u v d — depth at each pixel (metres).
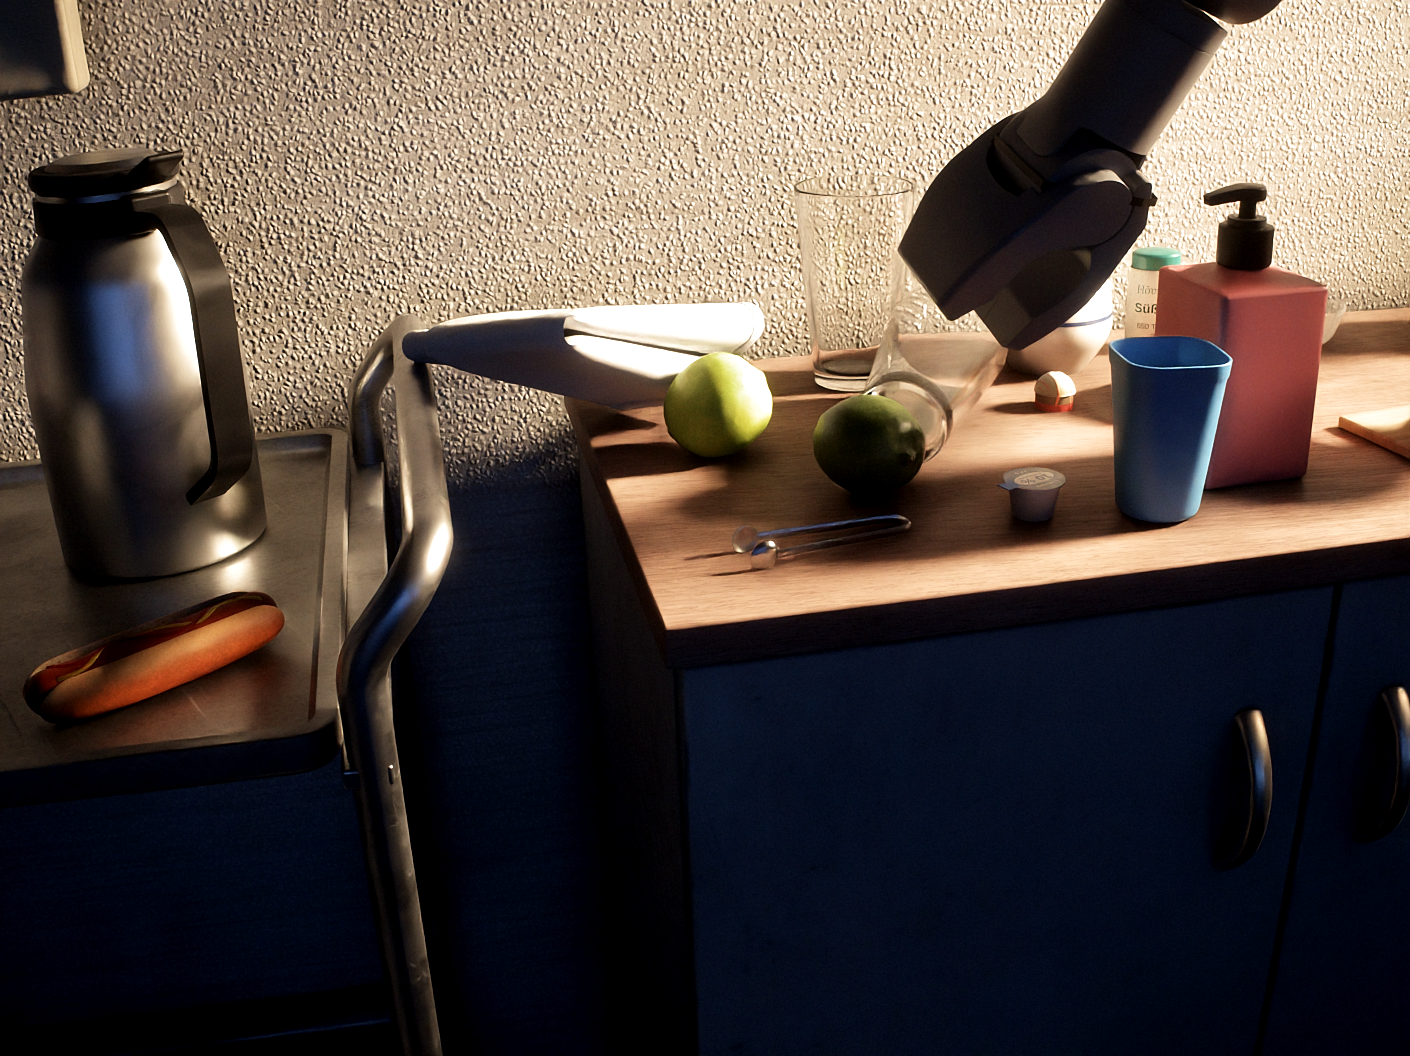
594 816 1.378
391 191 1.127
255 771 0.725
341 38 1.076
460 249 1.154
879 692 0.835
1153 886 0.933
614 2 1.105
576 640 1.304
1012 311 0.871
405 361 0.976
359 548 0.991
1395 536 0.859
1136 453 0.867
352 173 1.116
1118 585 0.831
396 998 0.797
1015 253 0.811
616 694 1.130
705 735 0.823
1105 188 0.797
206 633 0.799
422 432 0.845
